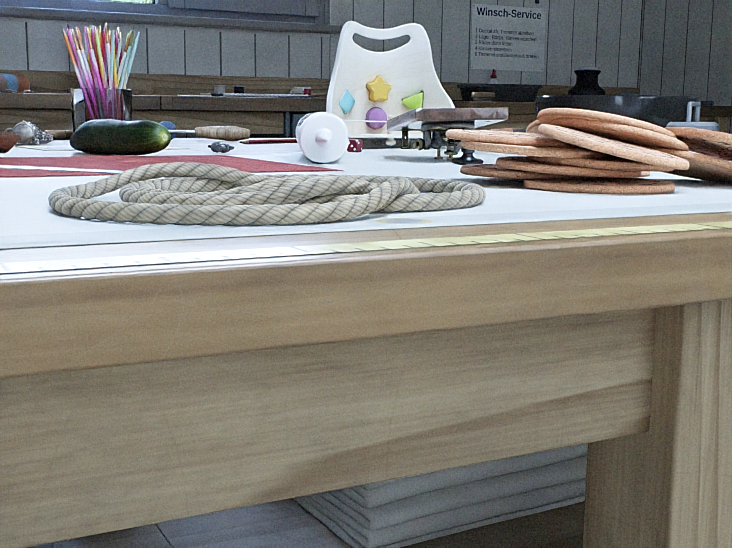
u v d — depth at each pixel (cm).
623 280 38.8
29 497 37.2
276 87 382.6
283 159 101.3
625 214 47.8
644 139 65.5
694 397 50.3
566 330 48.2
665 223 44.4
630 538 53.8
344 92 136.0
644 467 52.4
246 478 41.3
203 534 153.6
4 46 336.8
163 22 352.8
